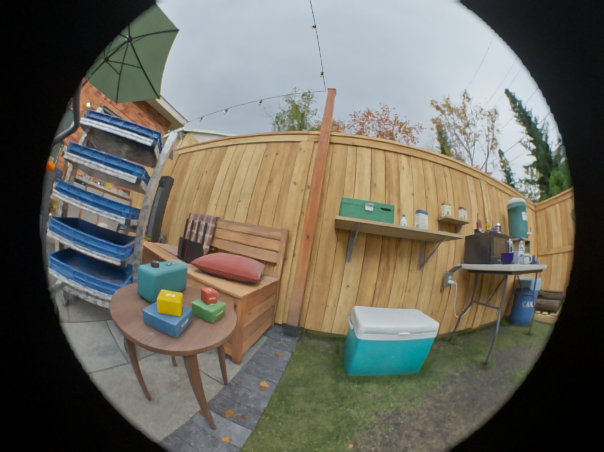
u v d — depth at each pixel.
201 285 0.679
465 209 0.966
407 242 1.119
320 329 1.093
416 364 0.532
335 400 0.402
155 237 1.151
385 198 1.220
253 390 0.409
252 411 0.281
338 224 1.031
